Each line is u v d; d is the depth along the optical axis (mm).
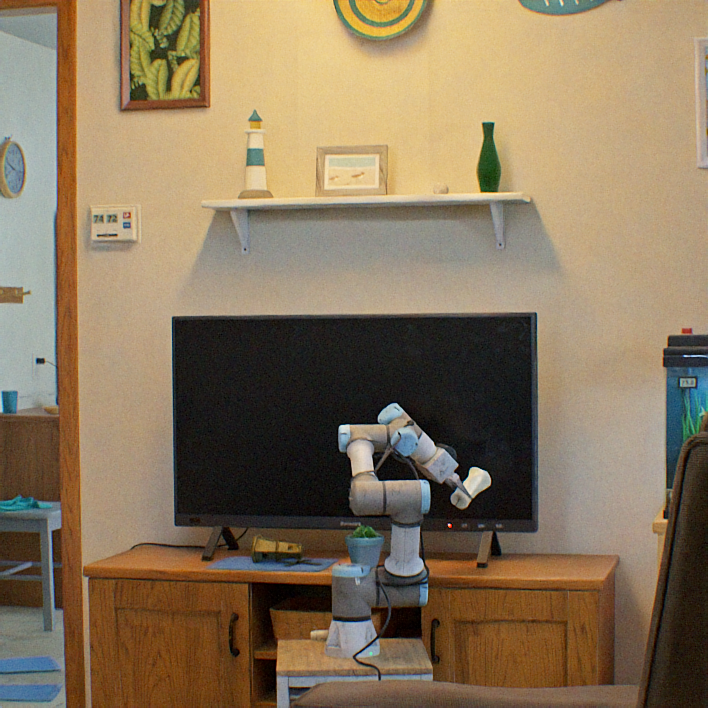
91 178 4983
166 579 4935
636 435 4650
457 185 4744
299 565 4507
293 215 4850
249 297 4884
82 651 5012
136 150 4950
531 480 4529
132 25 4934
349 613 4091
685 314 4613
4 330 7661
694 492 1877
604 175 4653
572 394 4687
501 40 4706
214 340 4714
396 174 4781
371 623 4123
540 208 4694
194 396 4731
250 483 4701
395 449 4158
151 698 4501
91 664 4535
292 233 4852
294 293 4854
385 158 4697
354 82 4802
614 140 4644
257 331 4686
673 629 1889
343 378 4636
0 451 7349
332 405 4644
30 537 7327
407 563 4077
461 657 4317
